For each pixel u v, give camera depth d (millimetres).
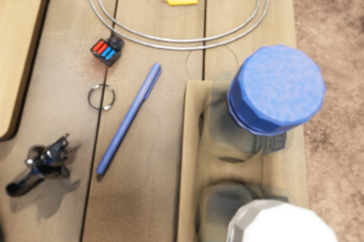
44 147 249
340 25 997
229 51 294
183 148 218
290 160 259
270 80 120
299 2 1028
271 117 115
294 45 297
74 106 276
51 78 286
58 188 253
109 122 271
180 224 201
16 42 278
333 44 974
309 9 1018
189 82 235
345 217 800
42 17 300
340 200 814
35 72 288
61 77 286
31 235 241
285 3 313
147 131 268
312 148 861
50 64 291
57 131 269
